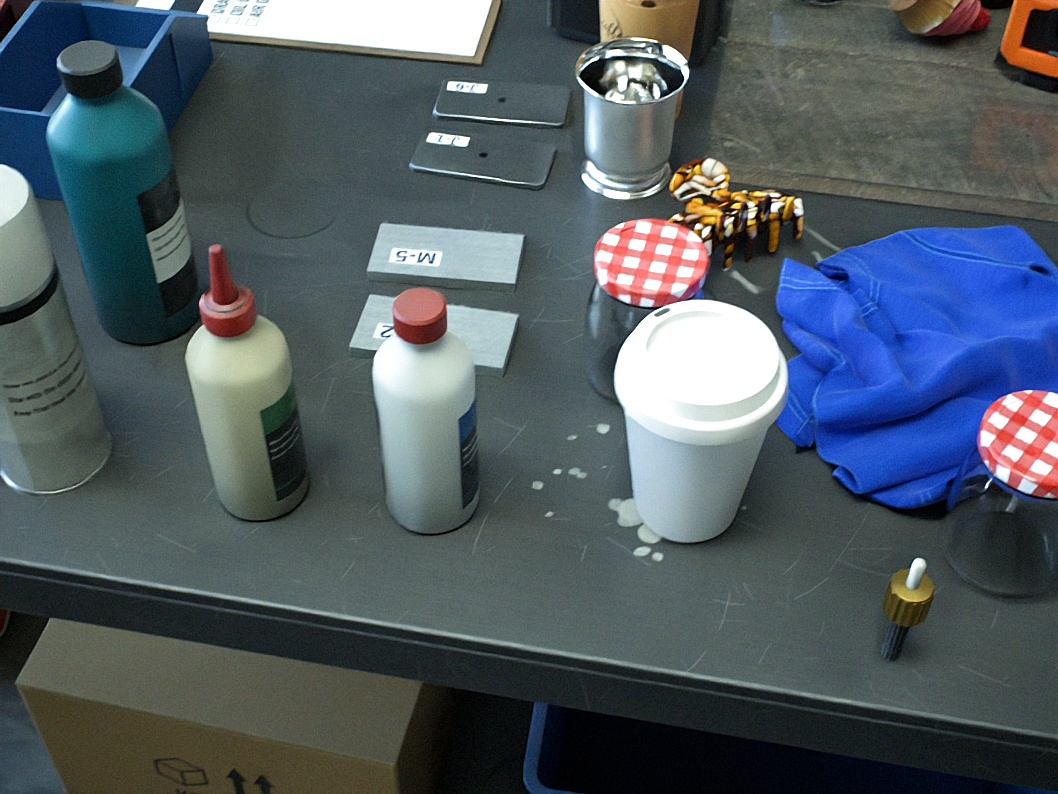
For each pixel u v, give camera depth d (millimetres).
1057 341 929
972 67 1162
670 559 831
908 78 1152
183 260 923
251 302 757
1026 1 1095
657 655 787
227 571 825
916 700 768
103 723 1347
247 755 1326
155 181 869
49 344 790
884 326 941
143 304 921
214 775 1371
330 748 1287
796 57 1172
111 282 908
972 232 1020
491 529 845
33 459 838
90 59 825
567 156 1085
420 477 804
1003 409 775
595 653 788
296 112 1122
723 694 785
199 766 1364
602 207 1045
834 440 885
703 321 789
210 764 1356
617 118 999
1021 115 1119
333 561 830
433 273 982
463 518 842
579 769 1511
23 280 754
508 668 807
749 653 788
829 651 789
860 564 829
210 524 848
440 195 1054
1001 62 1157
